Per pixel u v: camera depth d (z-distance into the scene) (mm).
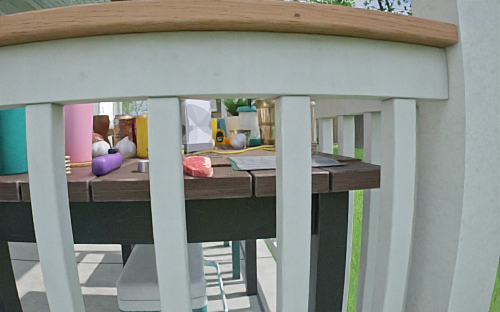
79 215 417
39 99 272
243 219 448
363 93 314
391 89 318
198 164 410
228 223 445
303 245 319
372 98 337
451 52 318
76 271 315
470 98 305
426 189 380
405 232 335
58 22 247
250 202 448
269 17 272
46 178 280
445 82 327
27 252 1782
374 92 315
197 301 820
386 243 342
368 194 595
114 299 1312
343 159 504
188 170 396
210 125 876
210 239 444
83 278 1500
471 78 304
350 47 309
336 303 462
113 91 282
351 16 282
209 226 442
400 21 290
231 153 691
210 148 872
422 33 294
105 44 277
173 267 303
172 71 288
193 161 438
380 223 357
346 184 396
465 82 303
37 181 279
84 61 276
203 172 370
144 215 429
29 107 274
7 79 265
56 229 285
